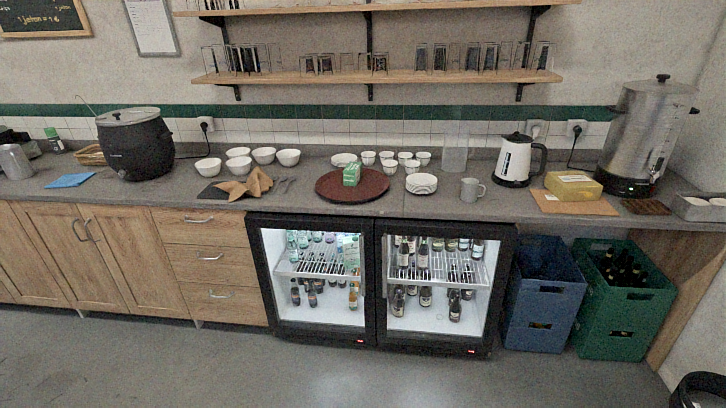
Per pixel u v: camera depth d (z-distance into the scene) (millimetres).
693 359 1601
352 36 1753
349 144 2032
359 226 1543
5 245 2001
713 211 1343
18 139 2152
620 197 1557
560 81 1499
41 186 1843
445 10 1644
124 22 1869
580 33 1617
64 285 2095
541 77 1502
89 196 1726
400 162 1905
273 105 1977
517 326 1866
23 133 2128
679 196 1407
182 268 1888
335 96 1912
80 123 2205
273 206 1595
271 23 1773
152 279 1976
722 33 1519
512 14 1616
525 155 1605
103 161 2050
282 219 1584
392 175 1826
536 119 1817
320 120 1984
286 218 1591
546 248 2053
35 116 2227
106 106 2122
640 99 1380
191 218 1707
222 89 1978
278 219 1585
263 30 1795
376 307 1774
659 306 1666
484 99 1816
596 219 1414
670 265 1735
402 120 1921
